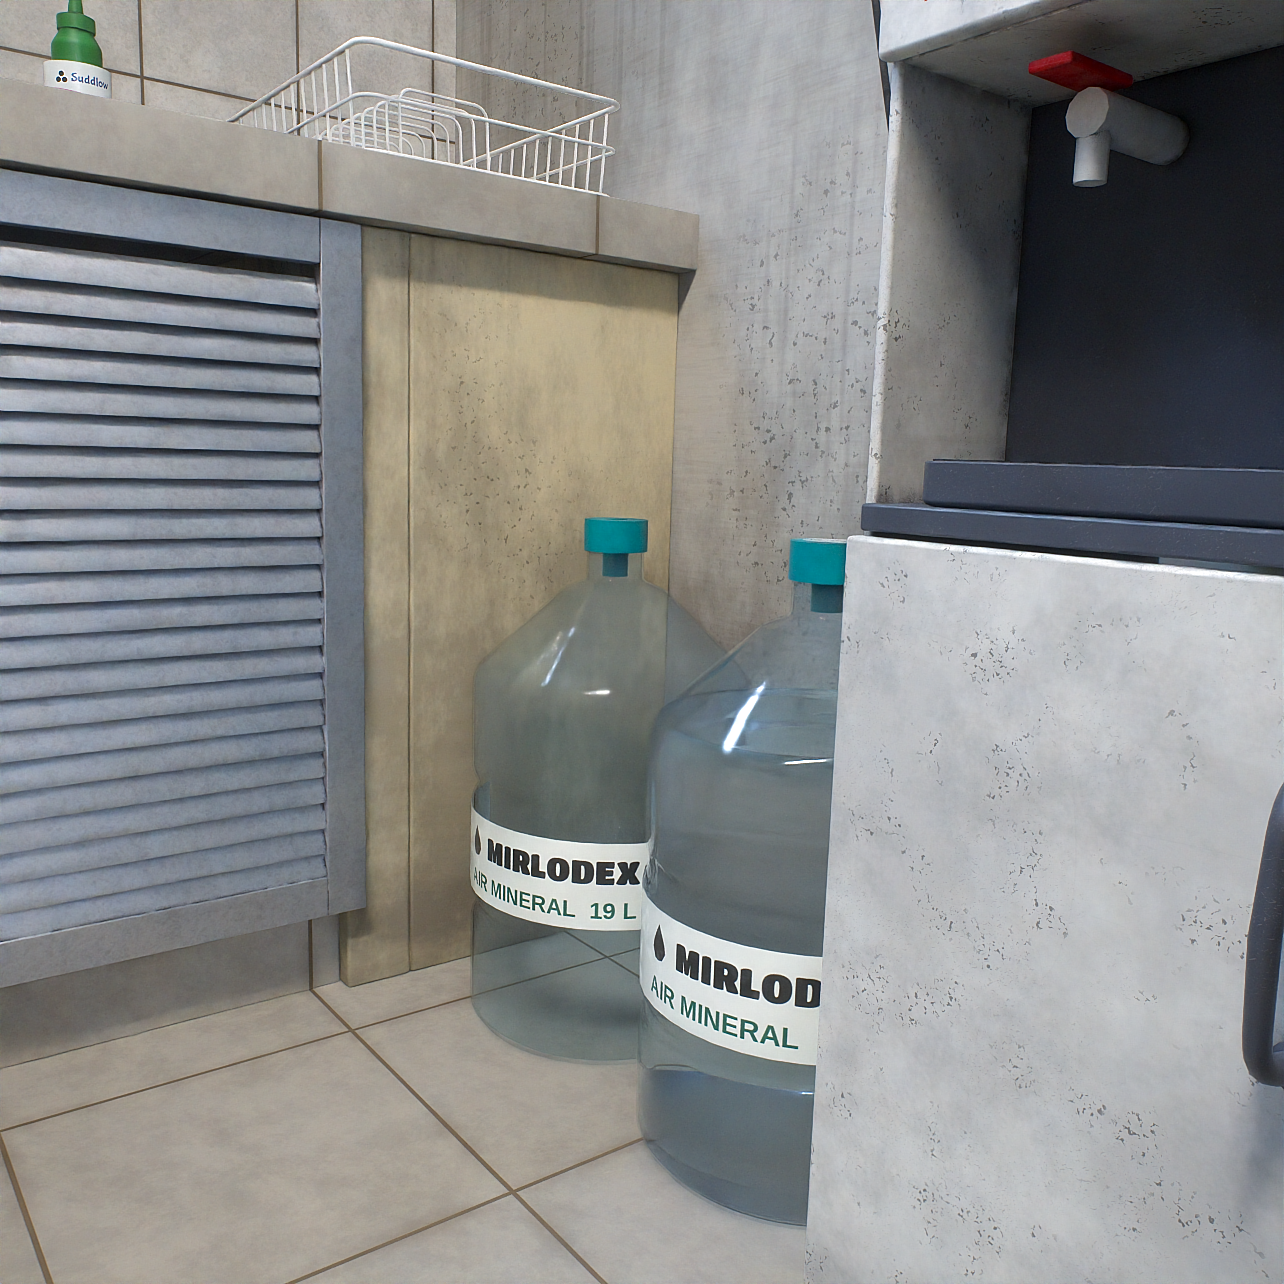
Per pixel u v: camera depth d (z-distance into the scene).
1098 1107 0.541
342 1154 0.915
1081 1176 0.550
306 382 1.066
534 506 1.247
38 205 0.912
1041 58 0.596
